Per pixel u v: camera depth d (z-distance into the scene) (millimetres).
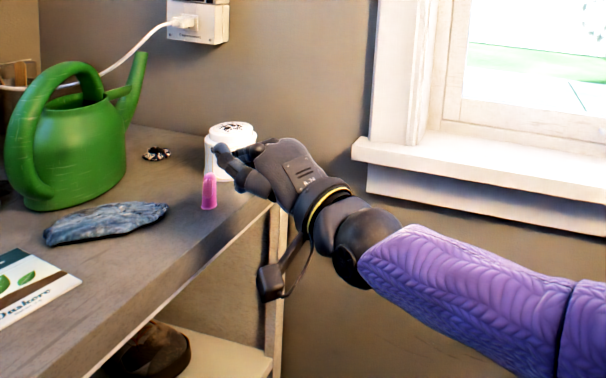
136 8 823
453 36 802
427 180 734
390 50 716
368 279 358
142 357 728
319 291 821
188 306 838
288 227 817
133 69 730
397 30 712
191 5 749
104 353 393
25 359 346
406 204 763
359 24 738
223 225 552
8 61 826
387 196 768
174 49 817
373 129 738
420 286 325
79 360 368
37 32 872
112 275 443
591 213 687
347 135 769
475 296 302
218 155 461
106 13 837
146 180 632
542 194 698
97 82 608
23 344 358
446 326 310
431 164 696
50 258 458
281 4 762
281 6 763
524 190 672
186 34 758
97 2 838
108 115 596
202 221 547
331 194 429
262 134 803
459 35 800
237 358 793
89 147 557
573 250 714
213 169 645
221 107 813
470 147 756
